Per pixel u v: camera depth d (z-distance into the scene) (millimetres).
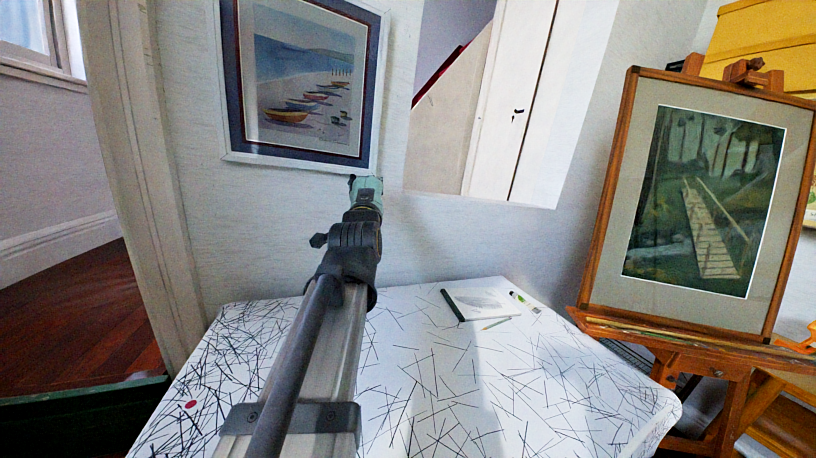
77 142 902
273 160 470
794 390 533
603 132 951
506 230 897
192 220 458
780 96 520
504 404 354
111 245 1033
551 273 1170
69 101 852
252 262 538
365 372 374
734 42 734
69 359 486
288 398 102
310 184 535
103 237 1029
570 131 922
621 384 424
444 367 409
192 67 379
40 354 478
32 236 732
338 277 173
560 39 1044
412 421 310
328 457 112
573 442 309
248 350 376
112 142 356
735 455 807
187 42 365
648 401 389
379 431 291
